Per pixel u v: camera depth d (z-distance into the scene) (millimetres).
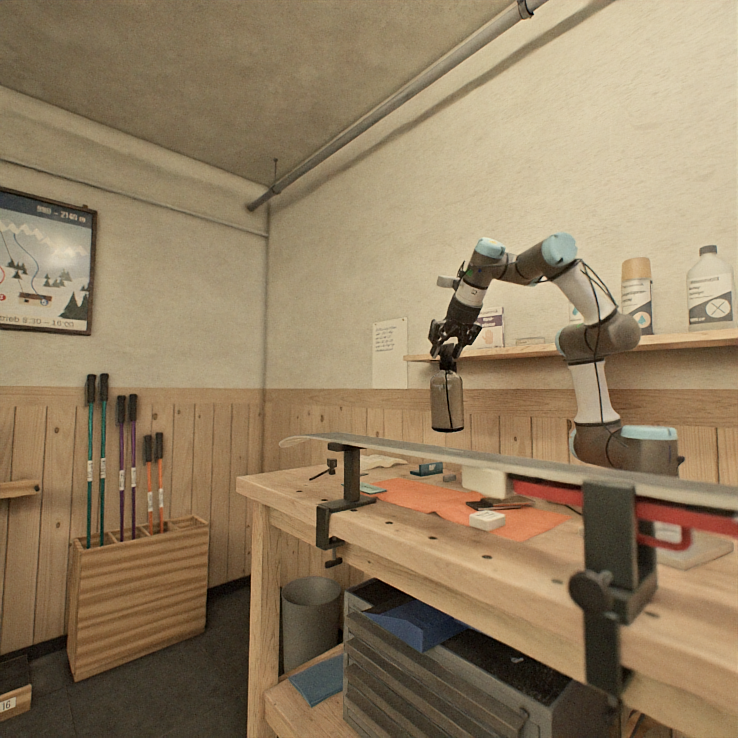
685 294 988
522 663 875
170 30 1495
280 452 2377
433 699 904
